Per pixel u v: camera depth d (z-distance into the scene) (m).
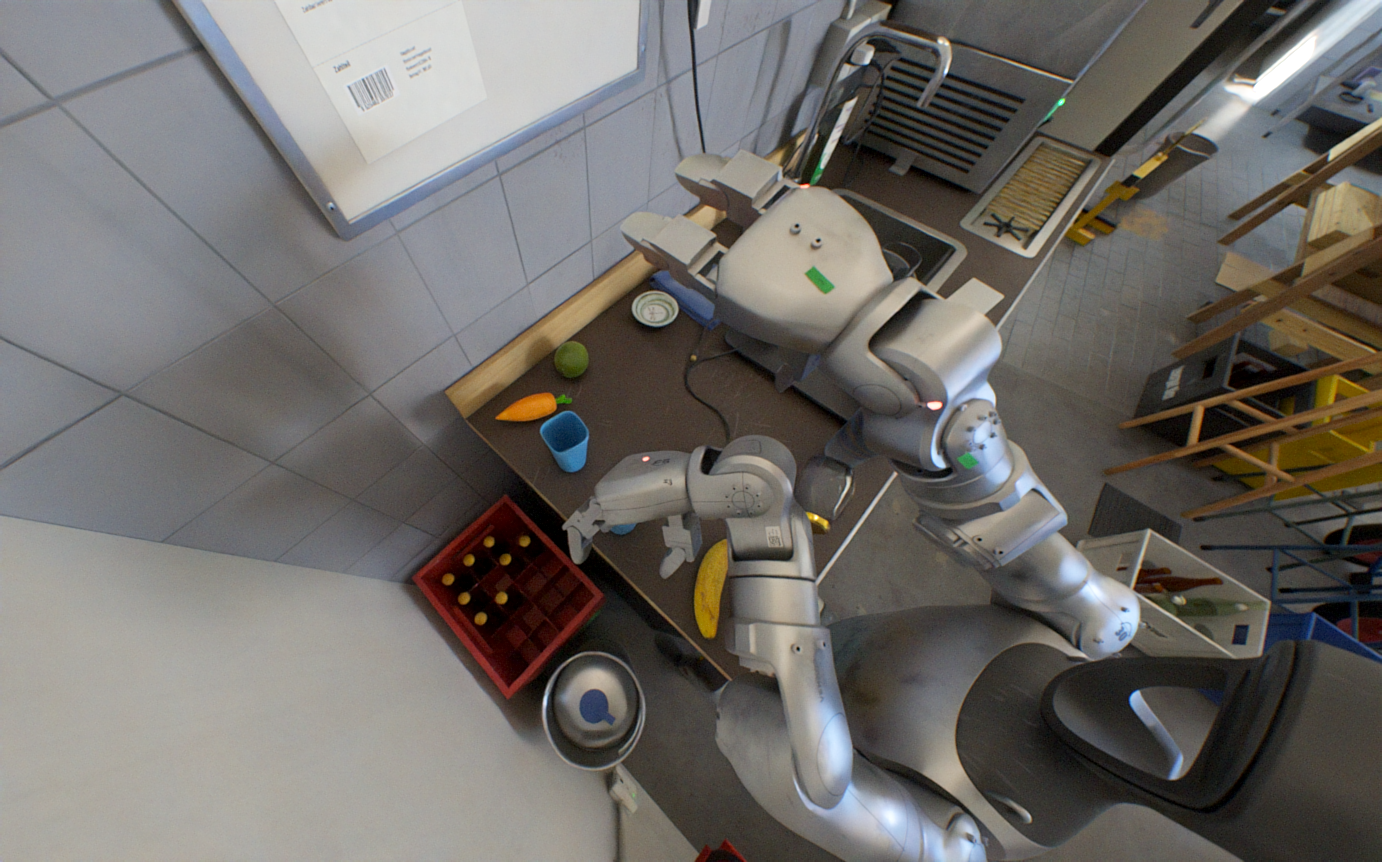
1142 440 1.618
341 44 0.261
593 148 0.489
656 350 0.691
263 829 0.282
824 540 0.545
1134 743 0.224
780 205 0.197
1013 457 0.224
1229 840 0.153
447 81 0.319
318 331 0.391
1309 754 0.134
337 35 0.257
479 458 0.785
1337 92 2.397
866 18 0.684
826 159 0.825
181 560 0.417
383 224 0.370
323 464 0.506
